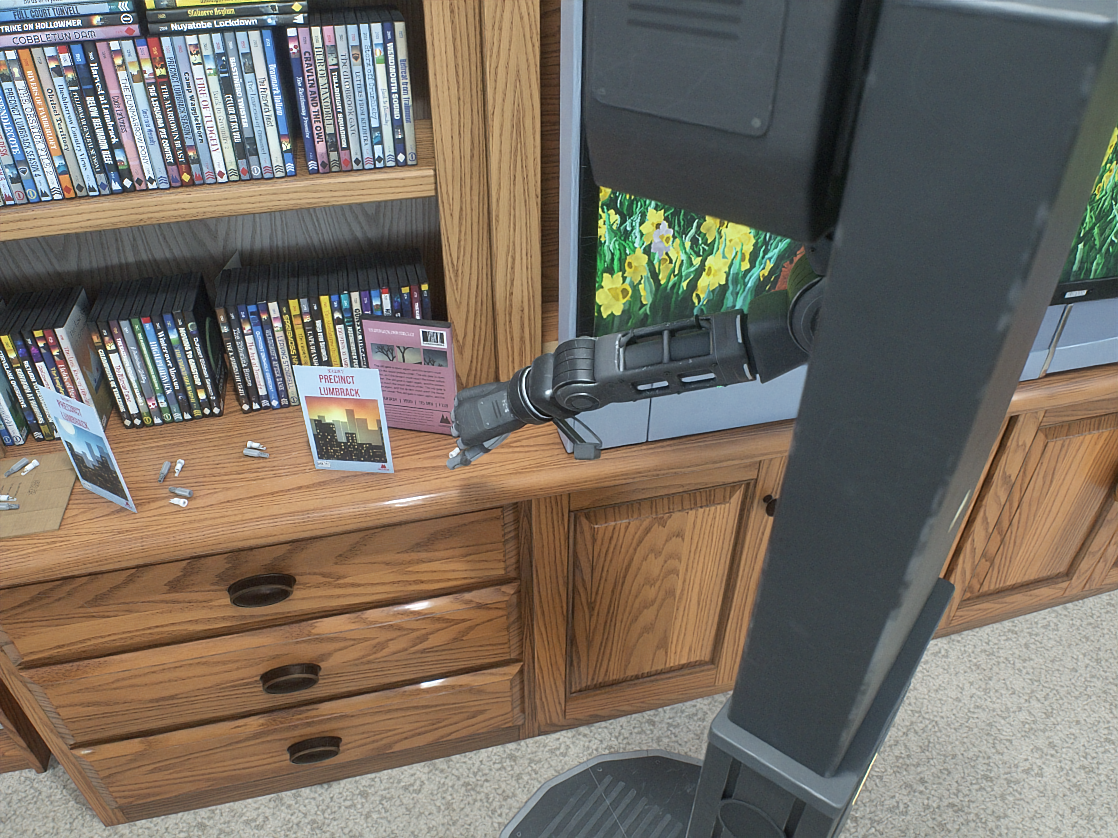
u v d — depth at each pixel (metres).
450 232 1.134
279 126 1.019
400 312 1.218
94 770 1.291
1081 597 1.875
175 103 0.972
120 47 0.919
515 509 1.202
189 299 1.156
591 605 1.364
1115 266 1.241
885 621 0.451
